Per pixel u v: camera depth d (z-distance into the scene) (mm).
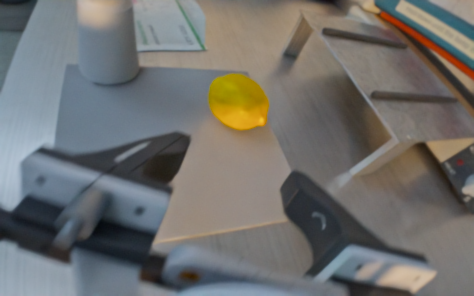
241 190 237
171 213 207
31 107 232
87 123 234
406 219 276
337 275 92
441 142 329
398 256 94
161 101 274
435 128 264
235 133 276
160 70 302
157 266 76
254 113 245
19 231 68
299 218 141
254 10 474
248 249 212
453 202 315
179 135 141
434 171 341
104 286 65
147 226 79
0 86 1234
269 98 332
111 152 102
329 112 350
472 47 289
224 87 244
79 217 61
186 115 272
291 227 234
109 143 229
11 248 163
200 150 251
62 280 163
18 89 239
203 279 64
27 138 214
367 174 300
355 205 268
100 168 77
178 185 223
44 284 158
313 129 320
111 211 76
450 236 279
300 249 224
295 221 143
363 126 353
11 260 159
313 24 329
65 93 247
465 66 317
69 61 279
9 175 191
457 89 353
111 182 74
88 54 239
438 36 329
